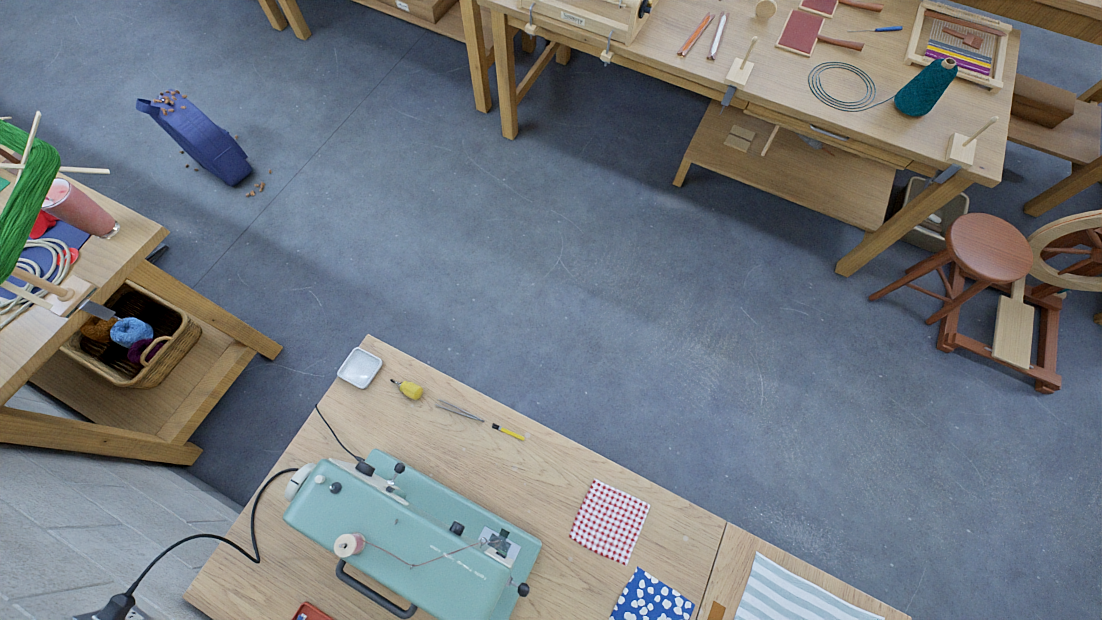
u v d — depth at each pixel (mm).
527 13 1656
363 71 2557
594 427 1806
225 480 1710
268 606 914
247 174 2234
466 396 1085
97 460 1374
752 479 1738
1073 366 1934
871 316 2011
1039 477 1756
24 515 929
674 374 1895
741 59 1549
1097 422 1842
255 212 2179
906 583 1609
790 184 2018
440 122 2417
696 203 2236
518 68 2583
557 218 2190
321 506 727
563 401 1845
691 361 1919
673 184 2276
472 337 1947
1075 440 1812
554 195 2243
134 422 1614
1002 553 1651
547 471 1022
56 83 2488
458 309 1997
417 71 2563
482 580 690
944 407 1857
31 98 2443
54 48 2594
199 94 2471
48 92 2462
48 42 2612
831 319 2003
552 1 1608
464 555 703
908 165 1552
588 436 1792
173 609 890
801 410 1844
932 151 1428
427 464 1024
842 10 1687
